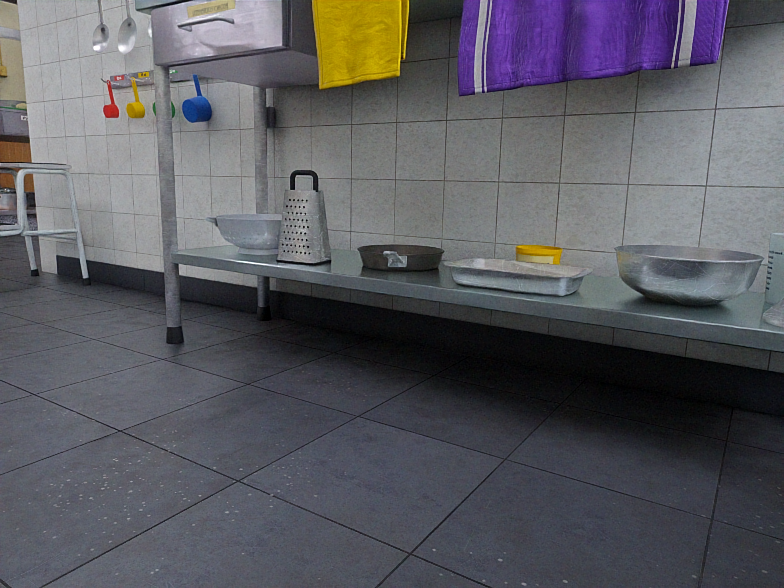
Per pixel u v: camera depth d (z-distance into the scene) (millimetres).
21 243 3749
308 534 733
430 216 1525
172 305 1543
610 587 649
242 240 1464
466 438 1021
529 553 705
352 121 1616
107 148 2266
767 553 716
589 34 787
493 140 1400
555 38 823
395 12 953
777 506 824
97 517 759
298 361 1435
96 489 826
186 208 2059
